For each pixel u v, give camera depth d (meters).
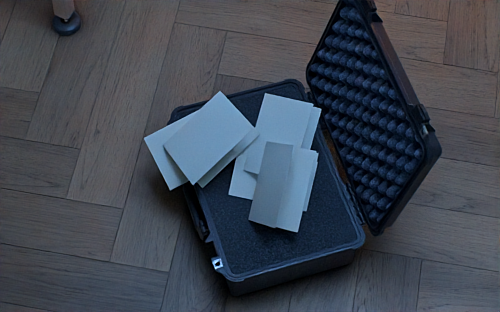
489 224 2.606
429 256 2.559
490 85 2.813
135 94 2.776
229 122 2.443
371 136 2.377
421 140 2.207
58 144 2.696
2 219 2.586
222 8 2.924
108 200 2.618
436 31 2.899
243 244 2.430
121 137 2.710
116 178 2.650
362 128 2.435
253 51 2.853
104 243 2.560
